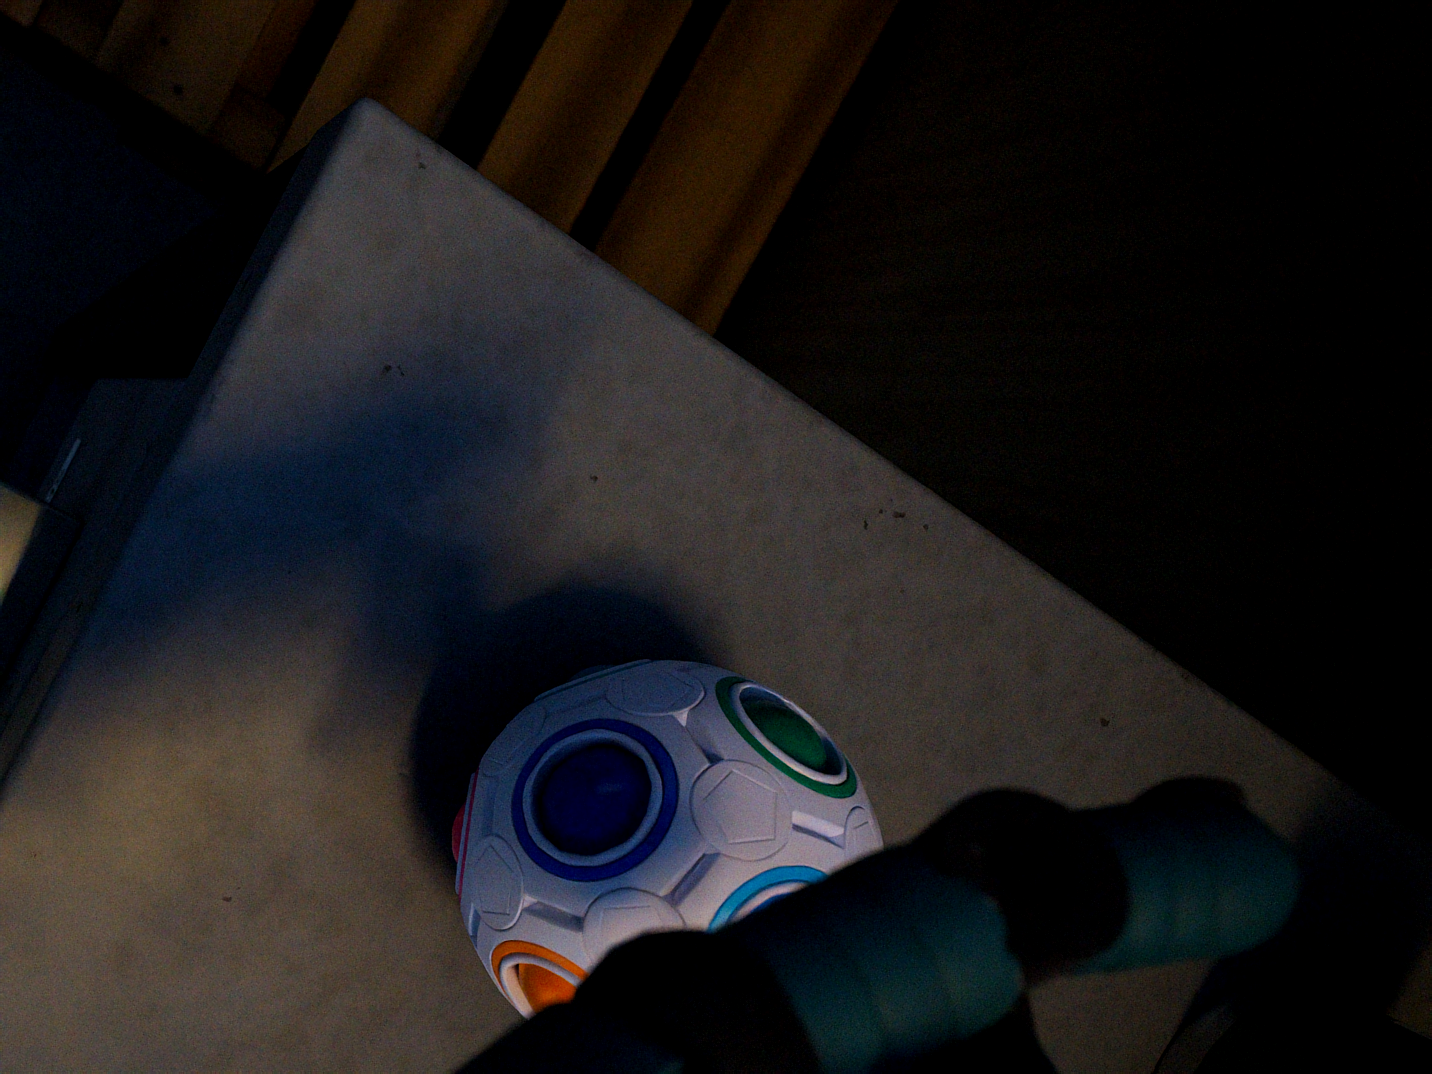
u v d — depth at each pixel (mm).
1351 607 523
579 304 210
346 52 908
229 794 214
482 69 1086
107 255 1036
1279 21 696
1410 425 535
